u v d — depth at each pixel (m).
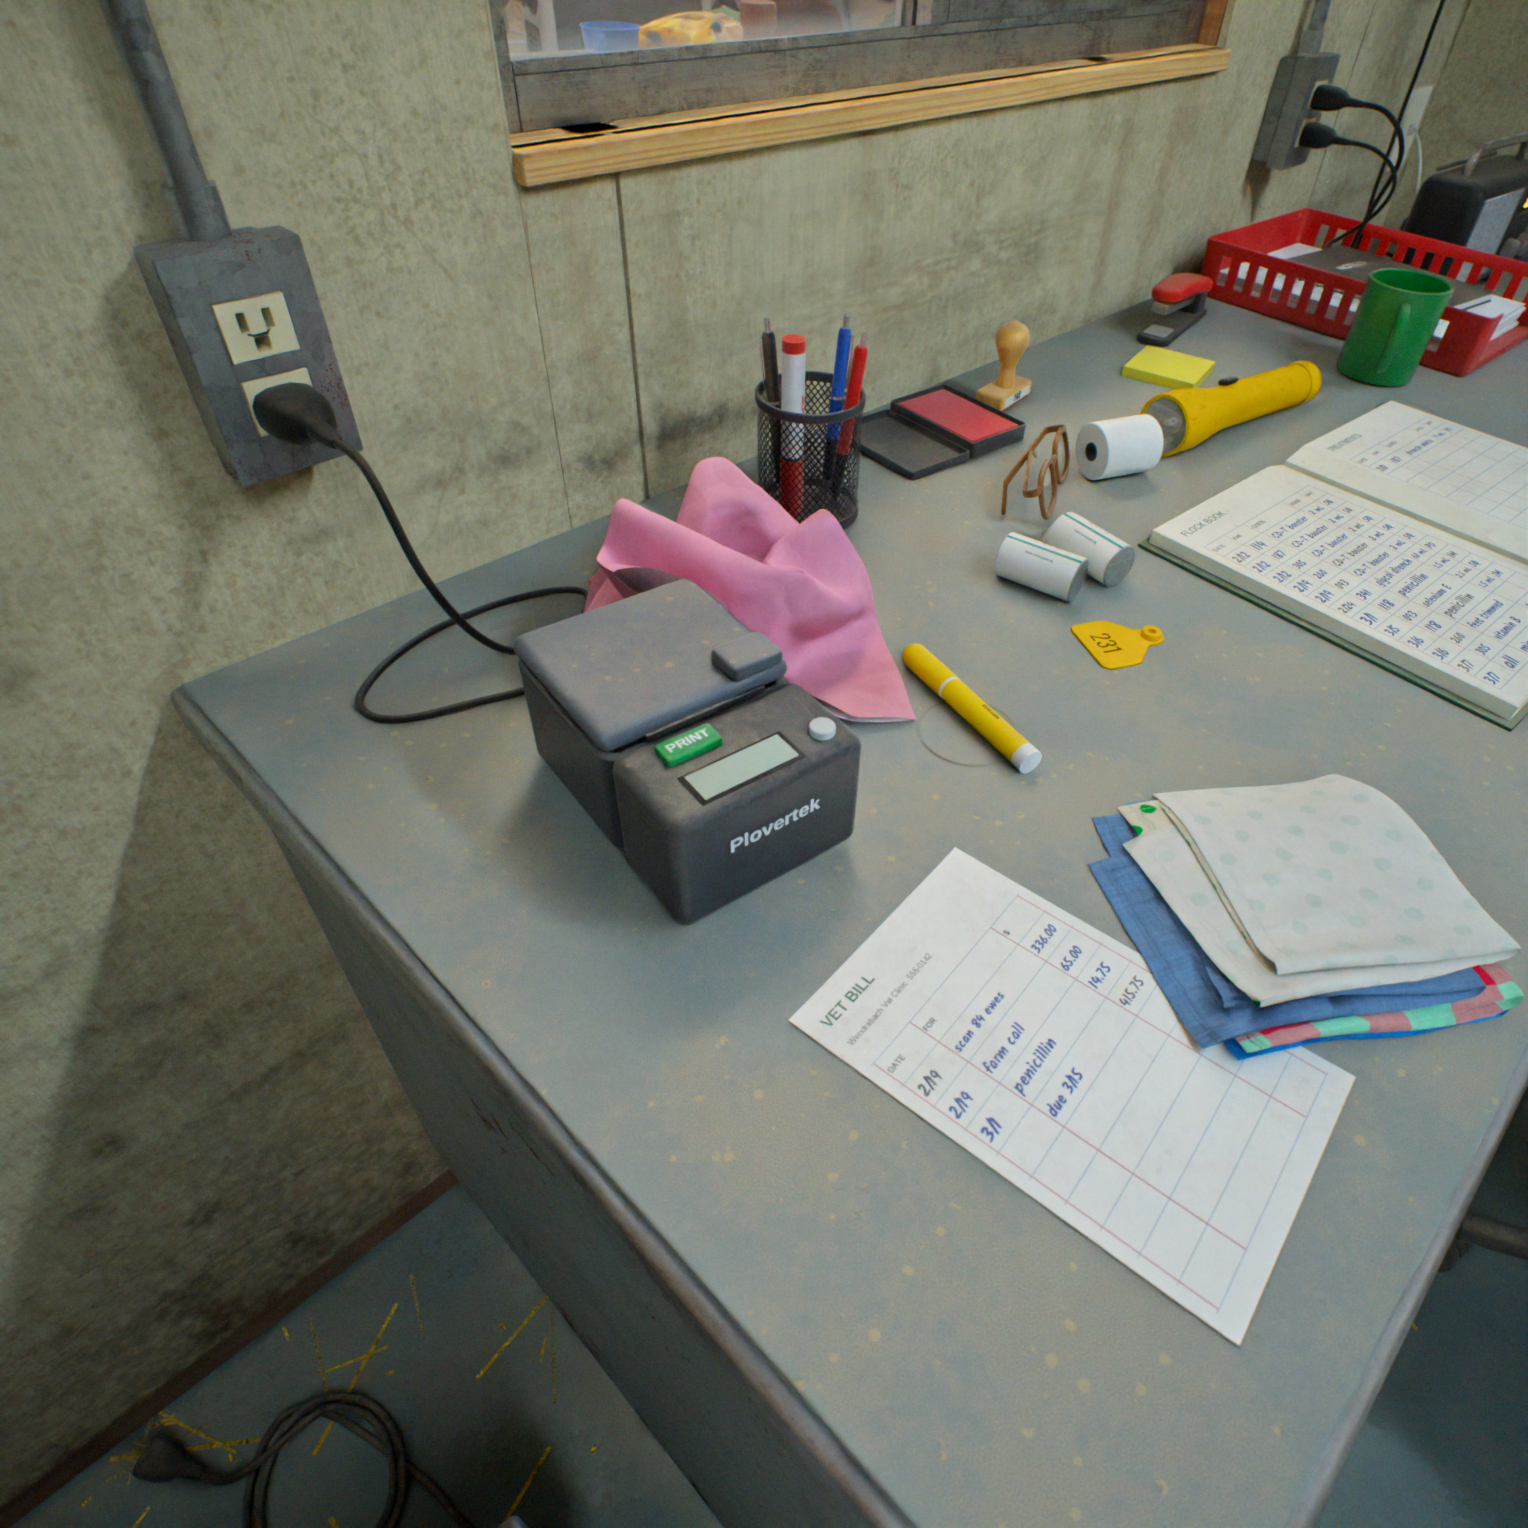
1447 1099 0.437
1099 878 0.521
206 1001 0.752
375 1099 0.952
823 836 0.507
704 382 0.794
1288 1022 0.445
